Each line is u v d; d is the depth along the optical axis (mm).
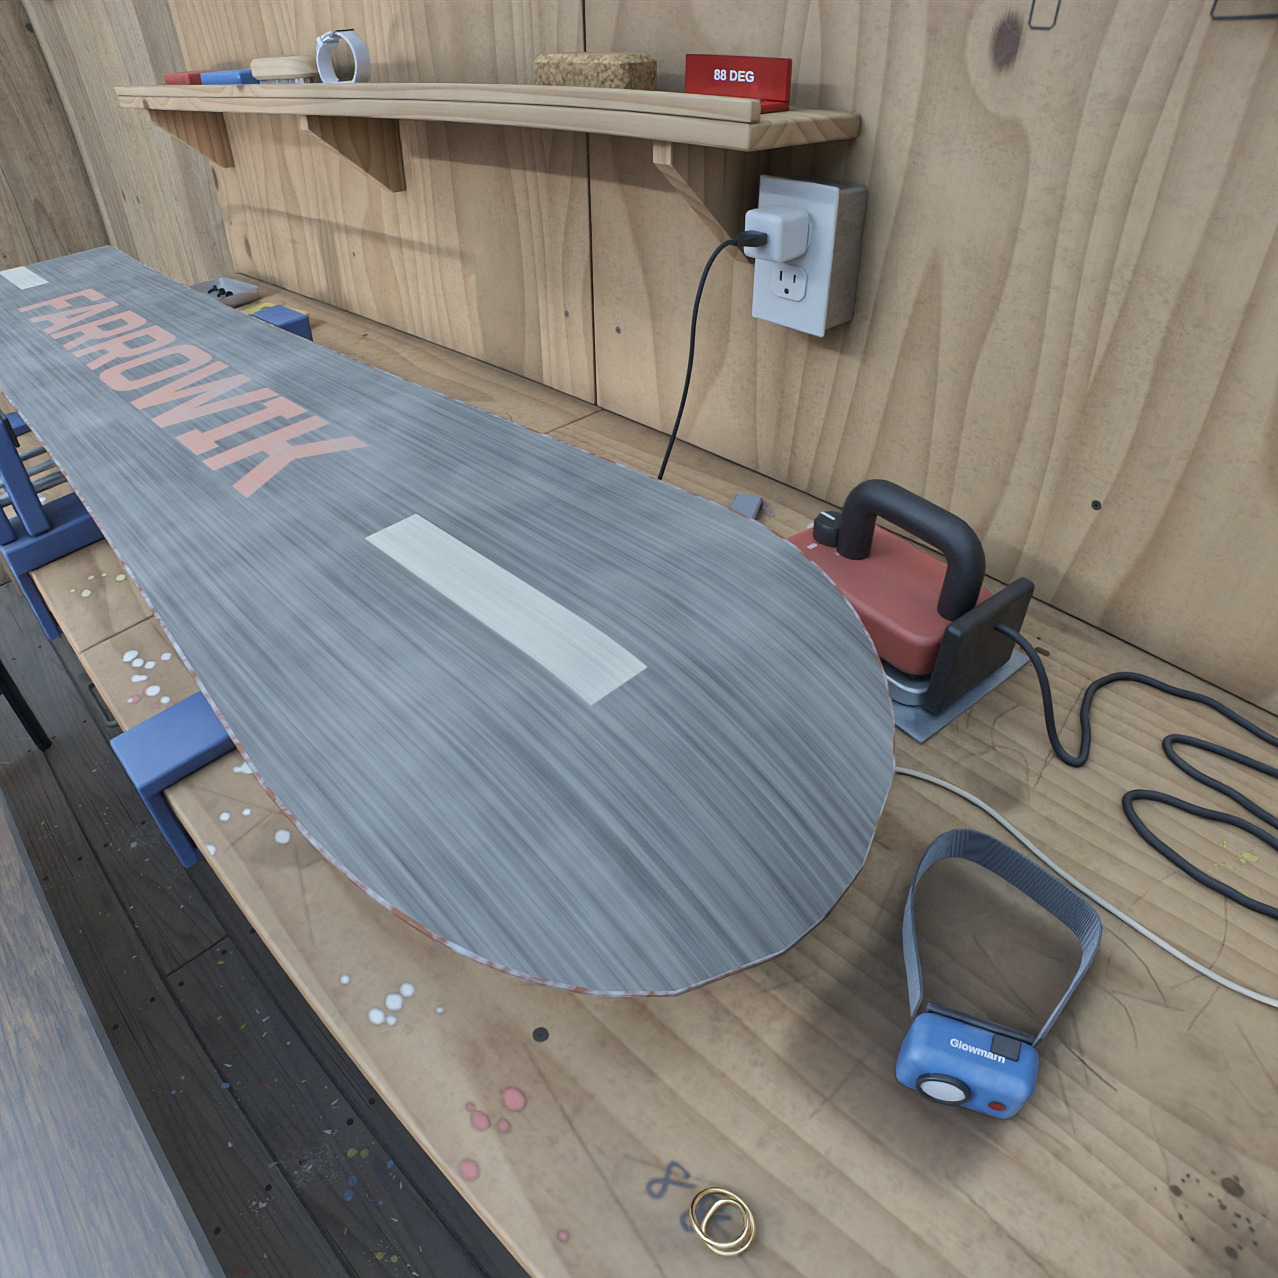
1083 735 530
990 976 408
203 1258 421
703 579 432
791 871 345
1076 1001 394
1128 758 520
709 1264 310
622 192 753
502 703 364
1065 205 492
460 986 411
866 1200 328
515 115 618
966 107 504
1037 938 423
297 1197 1076
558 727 357
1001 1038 344
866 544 594
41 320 850
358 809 320
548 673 378
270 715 357
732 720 375
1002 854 448
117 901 1454
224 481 525
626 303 823
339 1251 1025
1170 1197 320
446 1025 395
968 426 625
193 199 1522
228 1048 1246
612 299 834
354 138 906
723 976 315
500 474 519
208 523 484
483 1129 355
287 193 1206
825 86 565
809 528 636
